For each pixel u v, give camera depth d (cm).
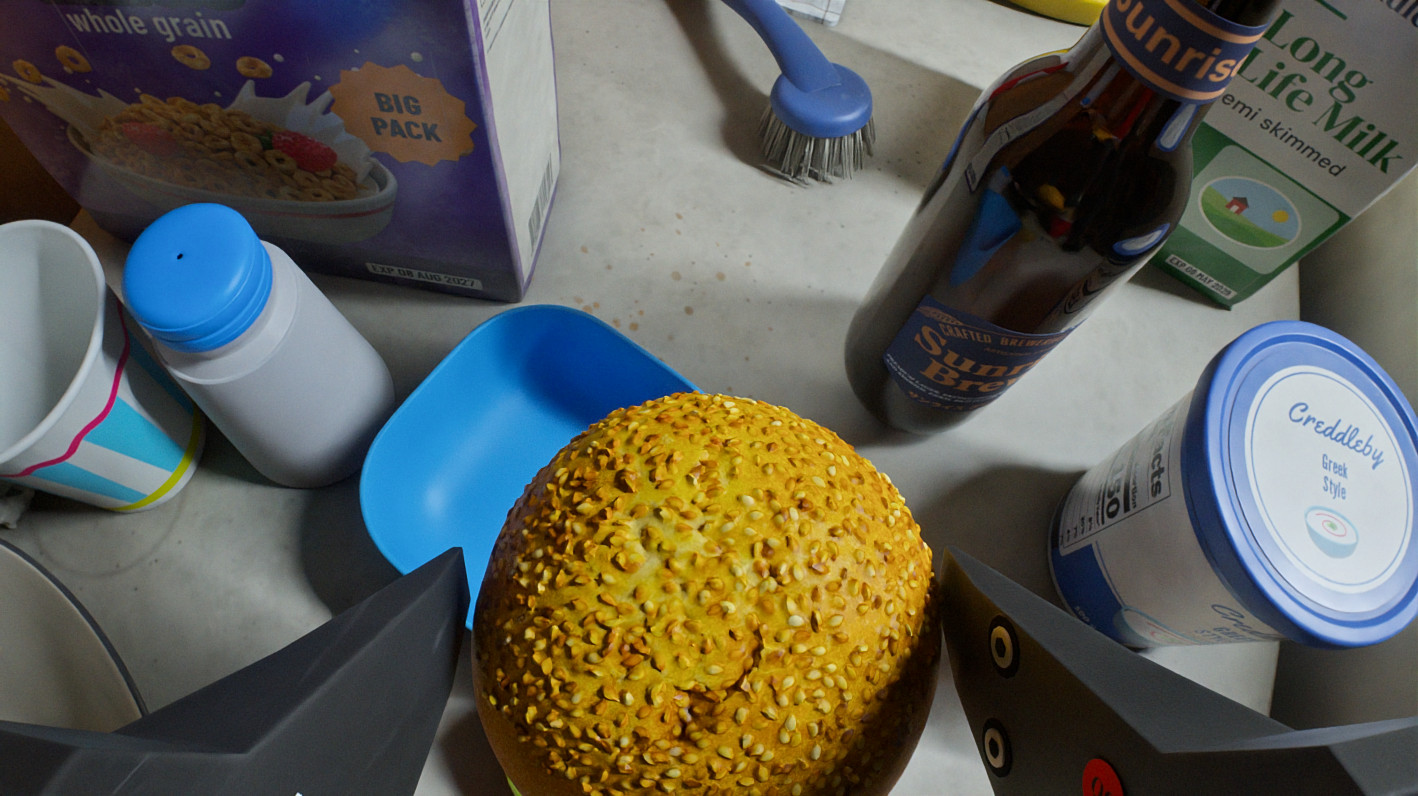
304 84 19.9
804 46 32.4
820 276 32.6
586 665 10.1
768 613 10.2
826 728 10.0
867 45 38.0
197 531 26.1
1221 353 20.3
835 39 37.9
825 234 33.4
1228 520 18.1
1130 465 23.8
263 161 23.5
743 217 33.3
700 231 32.8
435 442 26.5
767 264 32.5
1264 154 26.8
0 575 17.9
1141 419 31.7
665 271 31.9
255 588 25.7
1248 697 27.5
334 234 27.3
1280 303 35.0
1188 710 7.4
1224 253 31.7
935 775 25.7
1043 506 29.8
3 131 28.7
